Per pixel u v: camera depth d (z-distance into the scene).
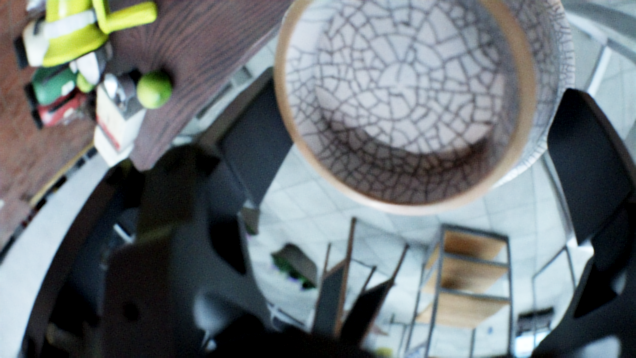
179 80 0.325
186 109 0.360
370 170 0.065
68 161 0.961
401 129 0.058
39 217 0.915
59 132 0.674
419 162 0.059
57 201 1.064
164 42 0.289
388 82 0.054
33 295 0.687
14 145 0.388
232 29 0.246
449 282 1.355
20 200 0.576
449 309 1.146
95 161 1.375
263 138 0.061
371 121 0.061
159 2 0.247
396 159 0.062
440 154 0.055
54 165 0.807
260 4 0.218
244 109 0.053
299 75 0.059
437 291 1.085
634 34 0.132
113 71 0.377
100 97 0.354
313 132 0.064
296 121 0.061
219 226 0.051
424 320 1.344
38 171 0.662
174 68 0.314
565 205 0.322
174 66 0.311
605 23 0.205
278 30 0.238
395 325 2.780
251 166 0.057
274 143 0.066
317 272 2.344
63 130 0.699
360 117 0.062
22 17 0.171
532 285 1.379
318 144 0.064
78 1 0.177
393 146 0.061
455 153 0.053
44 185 0.805
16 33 0.180
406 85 0.052
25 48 0.181
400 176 0.063
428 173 0.059
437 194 0.052
